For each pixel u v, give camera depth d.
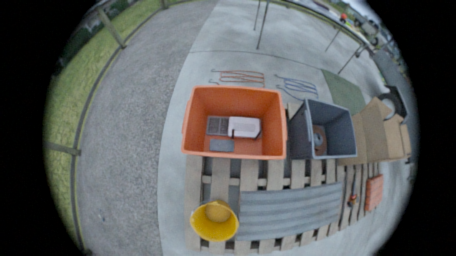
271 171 0.740
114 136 0.943
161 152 0.912
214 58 1.175
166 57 1.216
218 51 1.211
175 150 0.919
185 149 0.486
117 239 0.618
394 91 0.602
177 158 0.903
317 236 0.587
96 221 0.630
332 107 0.559
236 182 0.744
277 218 0.640
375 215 0.636
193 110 0.561
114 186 0.803
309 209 0.645
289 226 0.618
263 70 1.132
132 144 0.925
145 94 1.066
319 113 0.653
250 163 0.753
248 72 1.119
